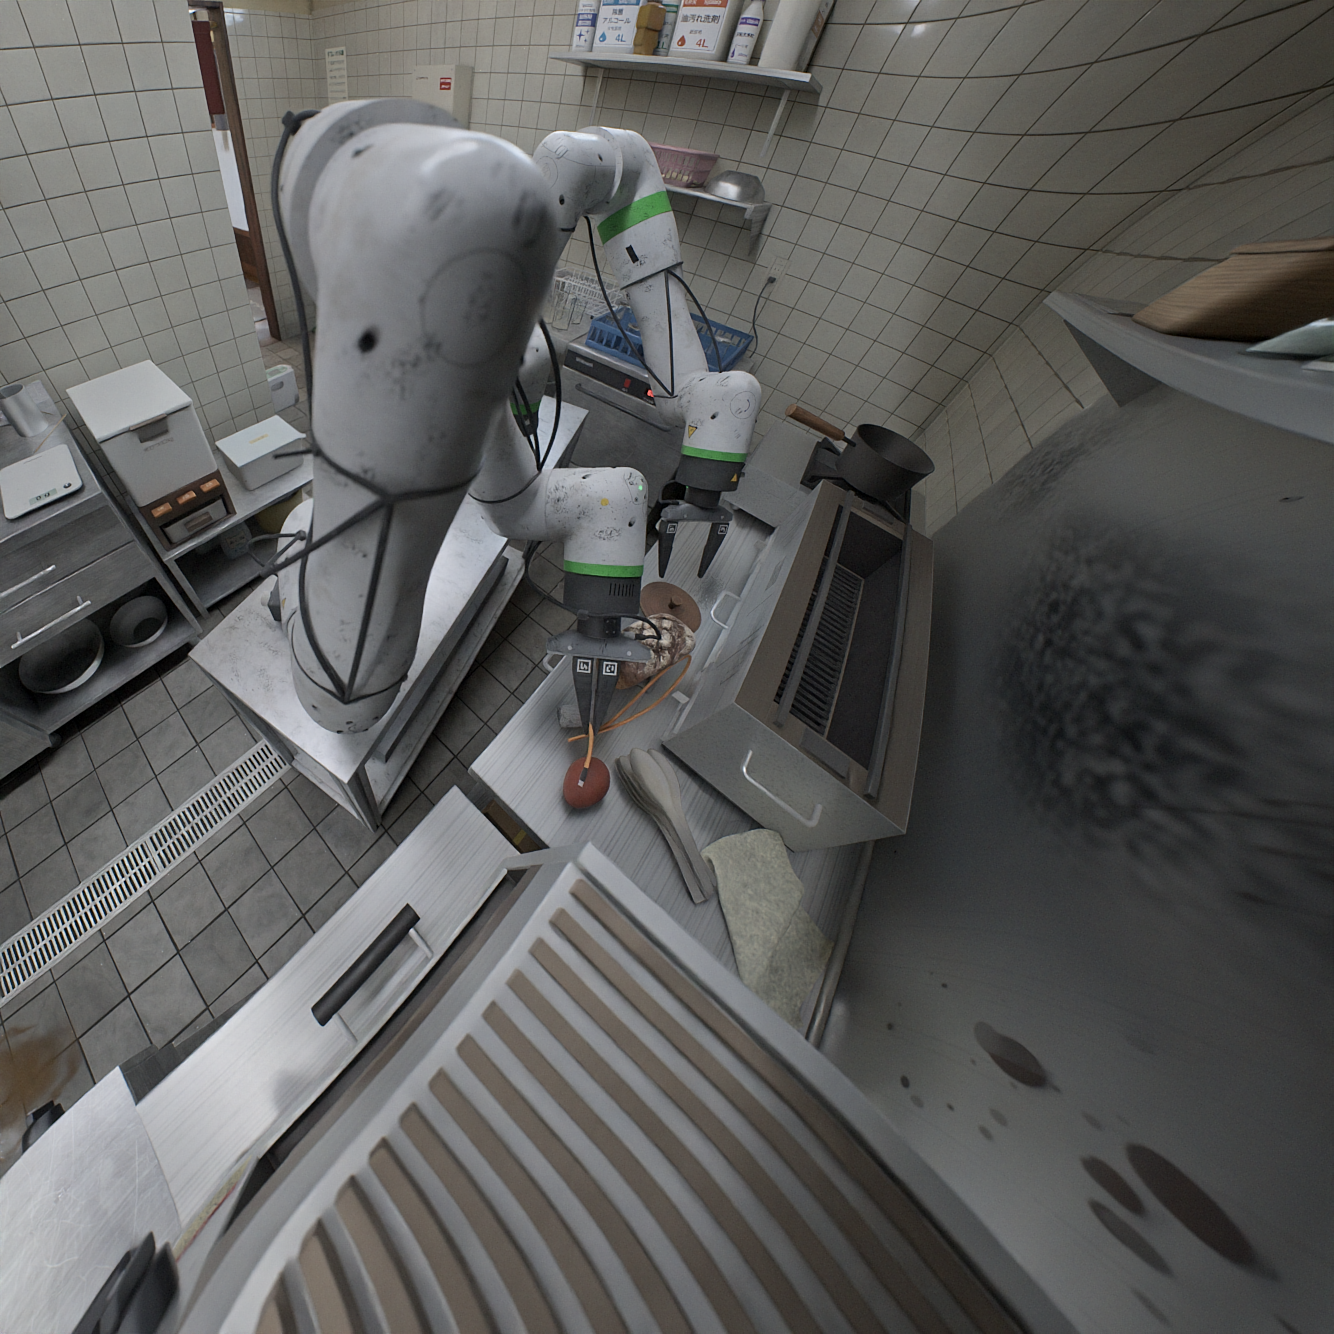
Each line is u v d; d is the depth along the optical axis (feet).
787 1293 0.490
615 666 1.787
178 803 3.993
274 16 6.700
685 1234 0.513
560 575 6.043
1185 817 0.899
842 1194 0.537
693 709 1.955
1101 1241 0.741
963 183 3.048
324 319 0.575
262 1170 0.931
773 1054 0.672
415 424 0.597
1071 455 1.868
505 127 5.991
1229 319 1.116
